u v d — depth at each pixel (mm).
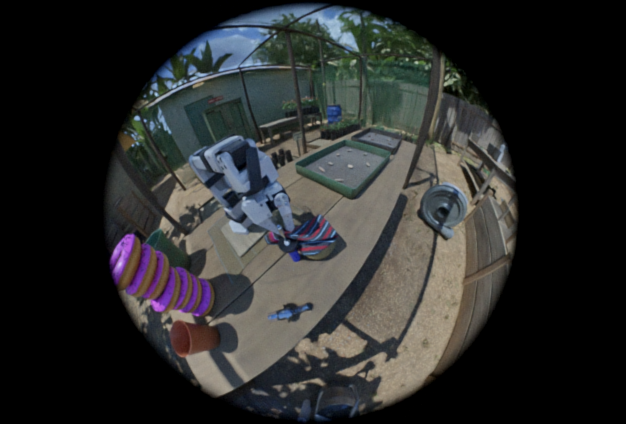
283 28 633
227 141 131
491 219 460
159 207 910
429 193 865
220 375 100
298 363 489
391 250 952
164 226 1531
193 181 2569
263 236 351
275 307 224
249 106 2519
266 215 180
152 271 97
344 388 300
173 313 182
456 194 637
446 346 294
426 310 561
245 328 191
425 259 825
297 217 384
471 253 626
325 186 462
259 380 378
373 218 350
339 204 402
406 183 1372
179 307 136
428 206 941
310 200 429
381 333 556
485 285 298
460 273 625
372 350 489
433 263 780
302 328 192
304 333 185
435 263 773
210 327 169
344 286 242
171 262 223
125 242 66
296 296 239
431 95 565
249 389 280
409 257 875
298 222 373
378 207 375
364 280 835
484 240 496
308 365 476
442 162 1930
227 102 1800
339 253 295
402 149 682
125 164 401
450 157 2143
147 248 106
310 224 268
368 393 260
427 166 1810
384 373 347
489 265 339
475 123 1331
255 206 166
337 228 343
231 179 136
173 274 148
